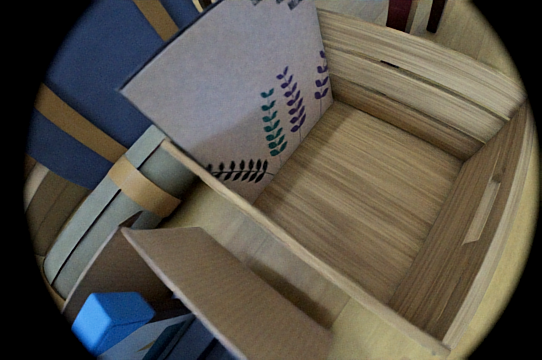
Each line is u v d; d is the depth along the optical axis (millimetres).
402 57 333
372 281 376
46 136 391
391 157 456
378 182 441
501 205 201
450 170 422
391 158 455
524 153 206
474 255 201
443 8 514
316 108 492
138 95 223
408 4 333
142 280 289
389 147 465
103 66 425
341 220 426
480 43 559
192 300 187
